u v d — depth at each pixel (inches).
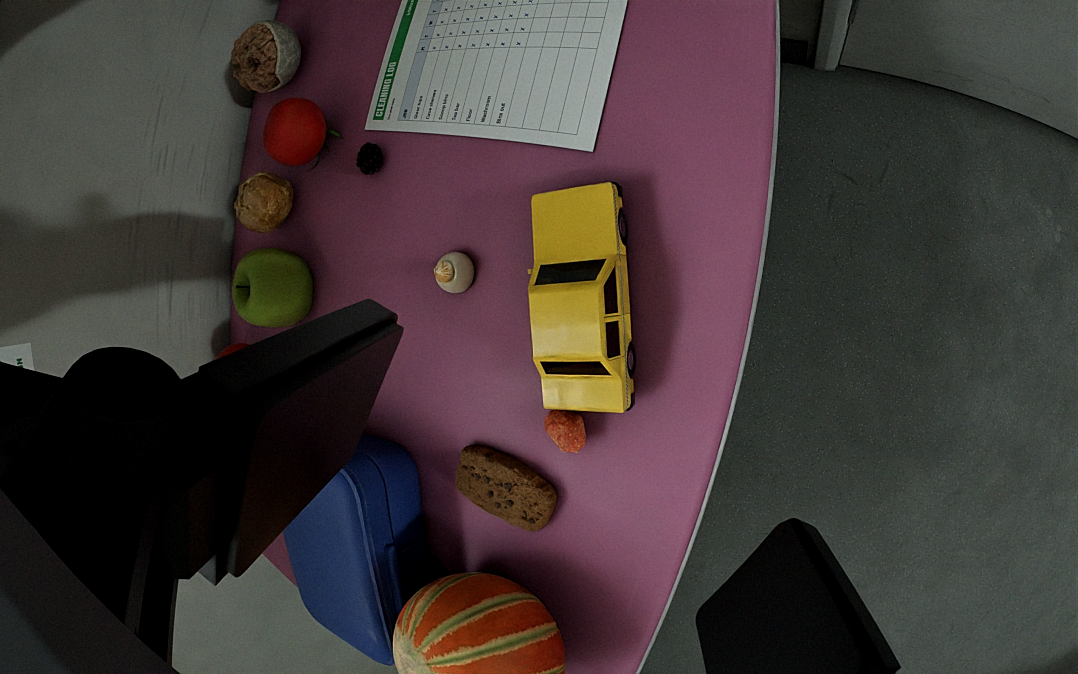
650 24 9.06
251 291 13.25
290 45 14.02
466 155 11.73
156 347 15.93
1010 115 20.76
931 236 26.66
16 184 8.28
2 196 7.76
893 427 29.13
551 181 10.62
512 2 10.61
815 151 30.86
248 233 17.83
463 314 12.13
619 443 10.31
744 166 8.51
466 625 9.12
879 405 29.75
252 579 21.62
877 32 21.49
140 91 12.44
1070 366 19.30
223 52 15.41
